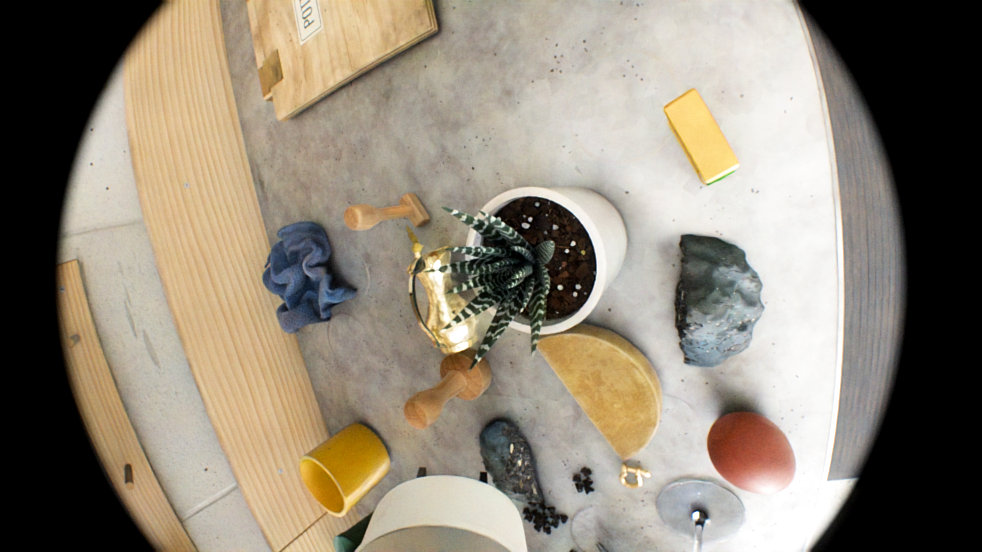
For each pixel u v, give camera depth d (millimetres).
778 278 253
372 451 518
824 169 221
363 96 400
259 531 518
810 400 258
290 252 494
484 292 233
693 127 192
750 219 254
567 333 318
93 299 377
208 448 477
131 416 400
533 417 396
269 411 539
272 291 517
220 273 499
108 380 369
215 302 489
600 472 371
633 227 298
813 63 206
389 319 469
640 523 362
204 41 482
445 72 344
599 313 330
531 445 407
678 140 260
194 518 442
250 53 483
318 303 501
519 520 168
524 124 320
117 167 407
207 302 480
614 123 284
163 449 427
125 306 411
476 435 445
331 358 556
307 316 482
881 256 807
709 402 300
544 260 222
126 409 396
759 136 238
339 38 373
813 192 229
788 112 224
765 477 236
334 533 604
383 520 152
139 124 411
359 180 434
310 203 490
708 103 248
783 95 223
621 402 309
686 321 253
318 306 505
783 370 265
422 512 150
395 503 161
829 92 783
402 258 431
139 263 429
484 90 330
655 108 267
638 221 294
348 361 536
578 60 284
